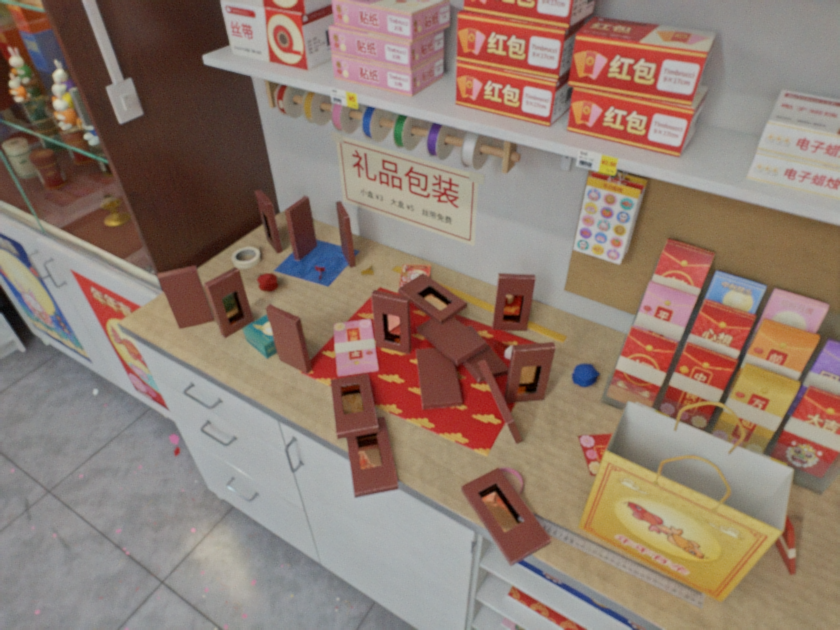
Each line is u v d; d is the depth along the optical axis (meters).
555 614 1.253
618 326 1.359
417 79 1.090
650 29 0.878
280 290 1.482
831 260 1.005
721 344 1.087
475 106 1.046
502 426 1.157
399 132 1.185
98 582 1.779
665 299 1.116
